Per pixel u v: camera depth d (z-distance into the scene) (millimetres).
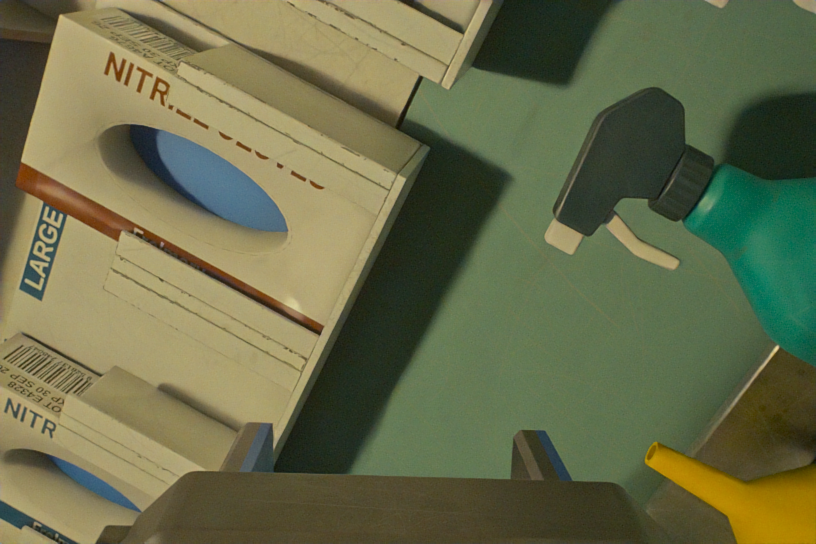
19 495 690
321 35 578
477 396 652
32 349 702
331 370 673
